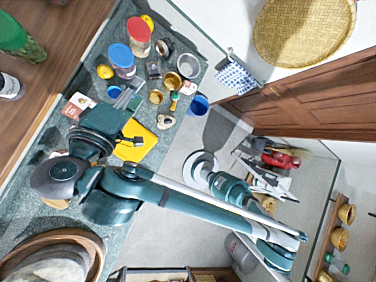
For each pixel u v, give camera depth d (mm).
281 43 706
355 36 560
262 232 425
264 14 612
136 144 372
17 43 229
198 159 1959
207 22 772
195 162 1921
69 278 656
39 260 620
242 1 608
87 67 703
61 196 244
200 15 750
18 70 282
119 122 324
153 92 835
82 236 734
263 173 1999
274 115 1692
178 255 1989
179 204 326
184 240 2013
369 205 1502
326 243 1462
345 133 1343
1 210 616
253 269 2058
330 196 1793
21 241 674
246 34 744
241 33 750
